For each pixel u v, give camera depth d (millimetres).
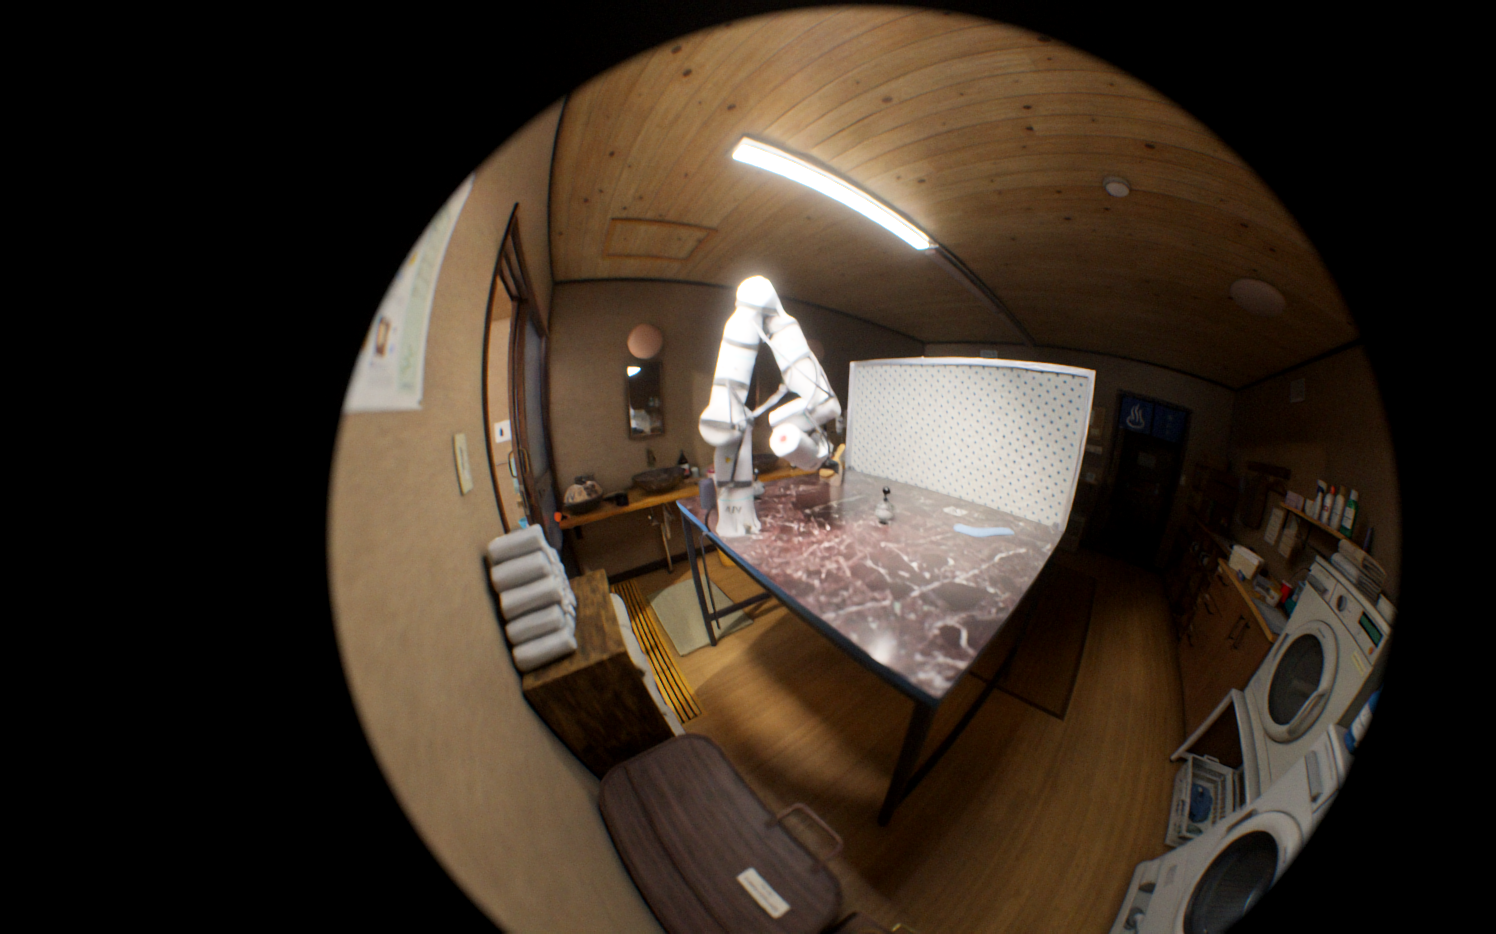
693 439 2295
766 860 354
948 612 675
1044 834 727
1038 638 1879
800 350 789
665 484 1838
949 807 909
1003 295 1897
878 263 1657
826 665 1638
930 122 370
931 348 4052
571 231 562
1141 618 2014
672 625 1767
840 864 691
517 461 818
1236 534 1522
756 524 1038
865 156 593
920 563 885
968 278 1658
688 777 484
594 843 233
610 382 1614
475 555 292
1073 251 984
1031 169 496
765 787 954
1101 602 2267
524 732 258
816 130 431
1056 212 716
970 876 624
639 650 616
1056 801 854
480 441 342
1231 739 600
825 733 1237
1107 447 2912
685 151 397
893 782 663
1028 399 1189
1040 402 1156
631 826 334
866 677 1575
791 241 1326
